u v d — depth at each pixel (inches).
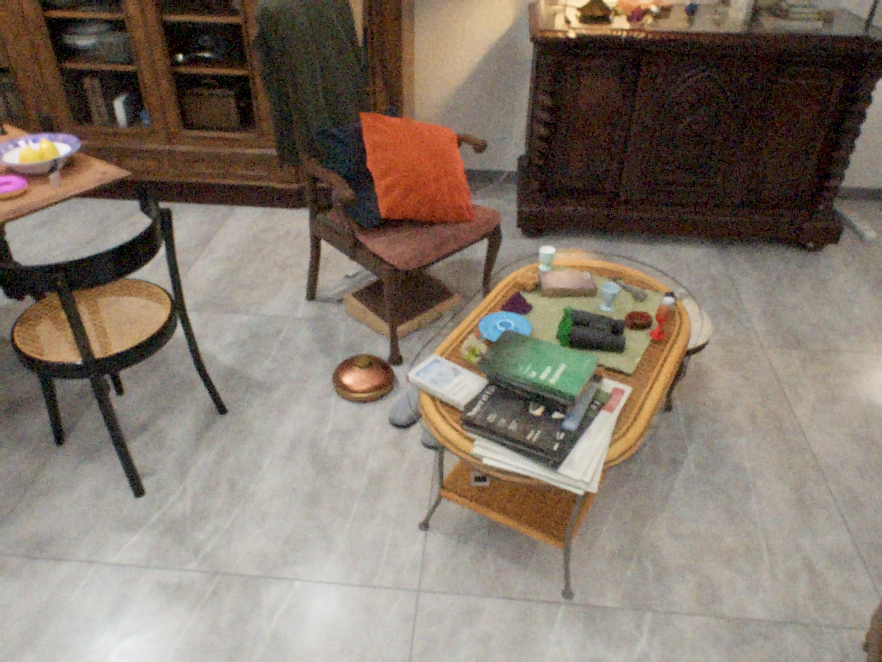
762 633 69.76
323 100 97.88
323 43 95.07
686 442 91.29
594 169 130.58
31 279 67.44
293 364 103.45
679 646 68.55
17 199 79.00
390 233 99.32
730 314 115.44
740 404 97.44
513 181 156.06
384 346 107.27
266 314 113.86
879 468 87.98
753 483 85.72
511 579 74.41
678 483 85.57
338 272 124.75
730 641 69.03
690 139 122.58
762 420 94.86
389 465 87.41
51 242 132.34
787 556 77.17
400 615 70.88
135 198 146.72
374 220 97.88
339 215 97.70
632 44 116.17
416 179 95.71
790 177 128.85
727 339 109.79
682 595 73.10
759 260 129.98
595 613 71.31
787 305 117.82
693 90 118.93
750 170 128.43
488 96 146.31
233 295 118.30
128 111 141.63
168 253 80.33
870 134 143.75
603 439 62.26
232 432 91.80
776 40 112.53
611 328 75.07
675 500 83.41
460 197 100.49
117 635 68.78
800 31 115.07
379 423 93.50
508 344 67.59
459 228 101.03
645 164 126.86
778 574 75.30
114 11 129.00
